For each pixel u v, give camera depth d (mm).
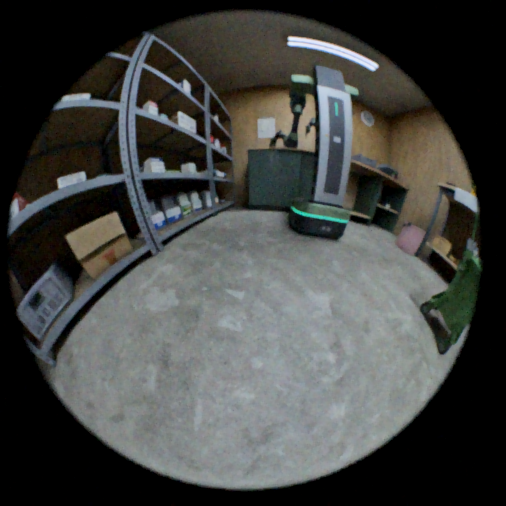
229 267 468
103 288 283
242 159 1594
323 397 74
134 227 662
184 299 318
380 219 1210
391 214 925
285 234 766
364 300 247
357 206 1342
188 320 256
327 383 97
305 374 130
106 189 305
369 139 658
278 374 142
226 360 174
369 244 614
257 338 220
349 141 316
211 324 253
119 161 367
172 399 77
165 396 77
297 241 666
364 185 1074
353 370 95
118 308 230
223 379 137
